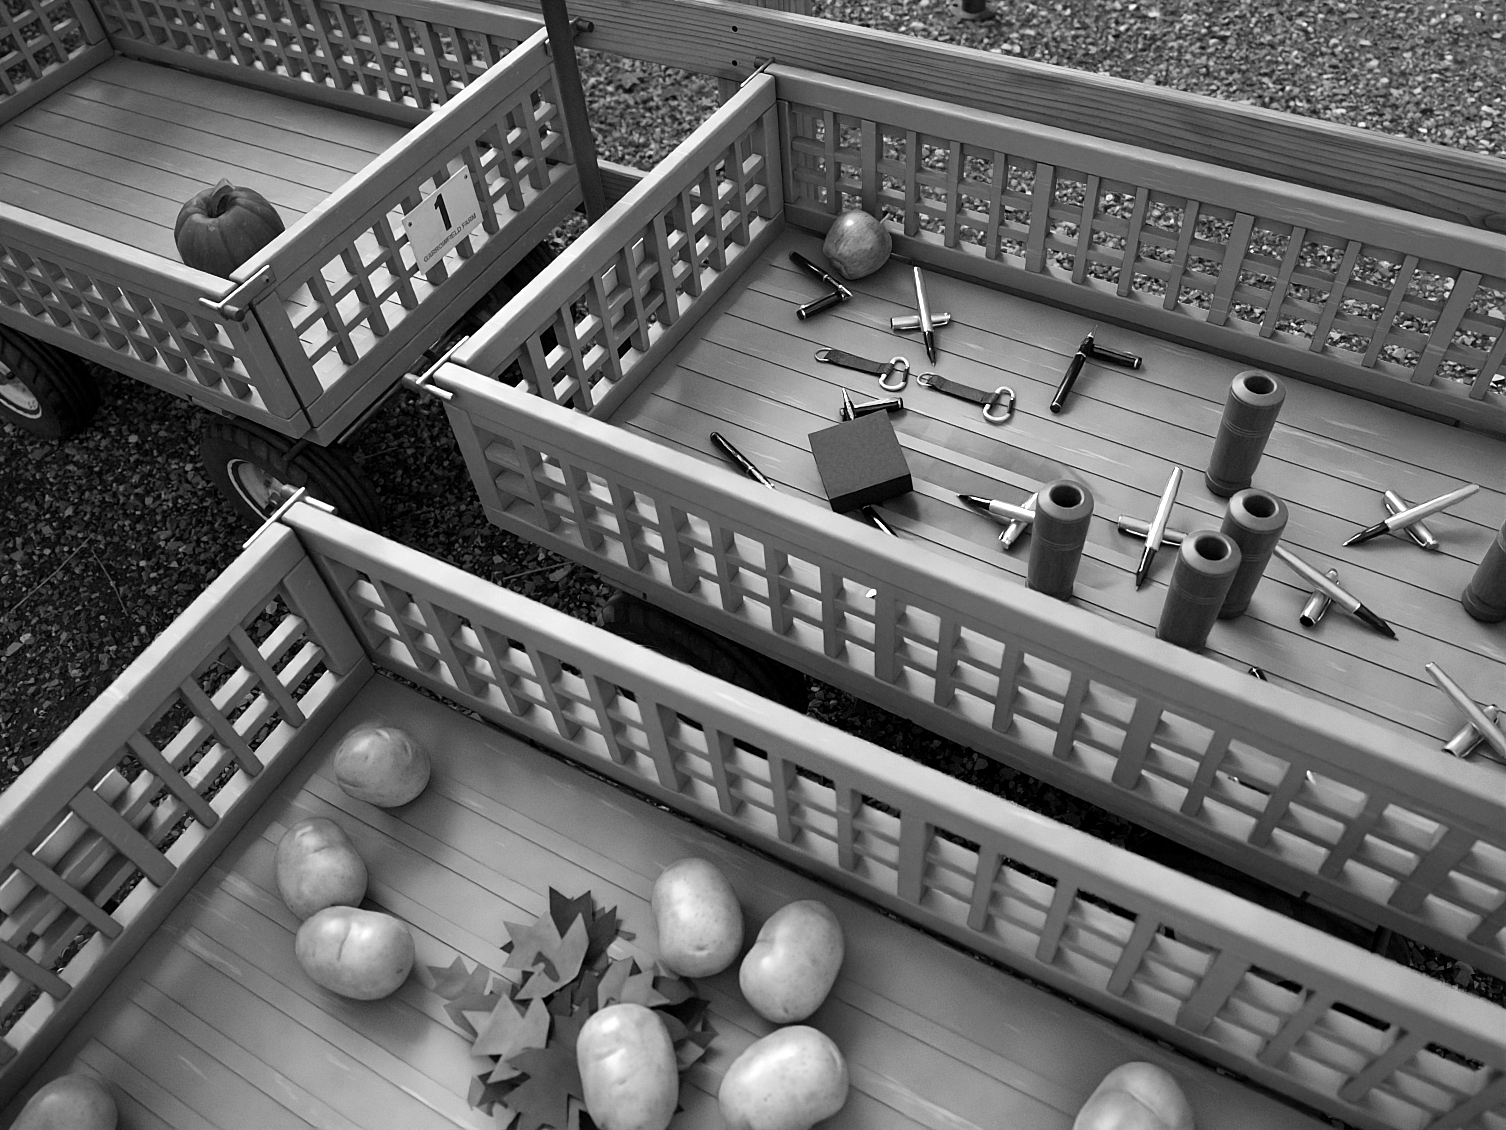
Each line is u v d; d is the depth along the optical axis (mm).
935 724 965
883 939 860
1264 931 643
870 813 798
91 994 867
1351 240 1069
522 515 1113
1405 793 717
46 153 1698
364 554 876
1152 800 877
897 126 1244
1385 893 817
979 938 826
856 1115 784
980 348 1263
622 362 1249
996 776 1320
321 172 1600
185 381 1288
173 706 1475
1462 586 1017
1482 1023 602
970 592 811
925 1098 788
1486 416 1116
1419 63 2199
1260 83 2197
